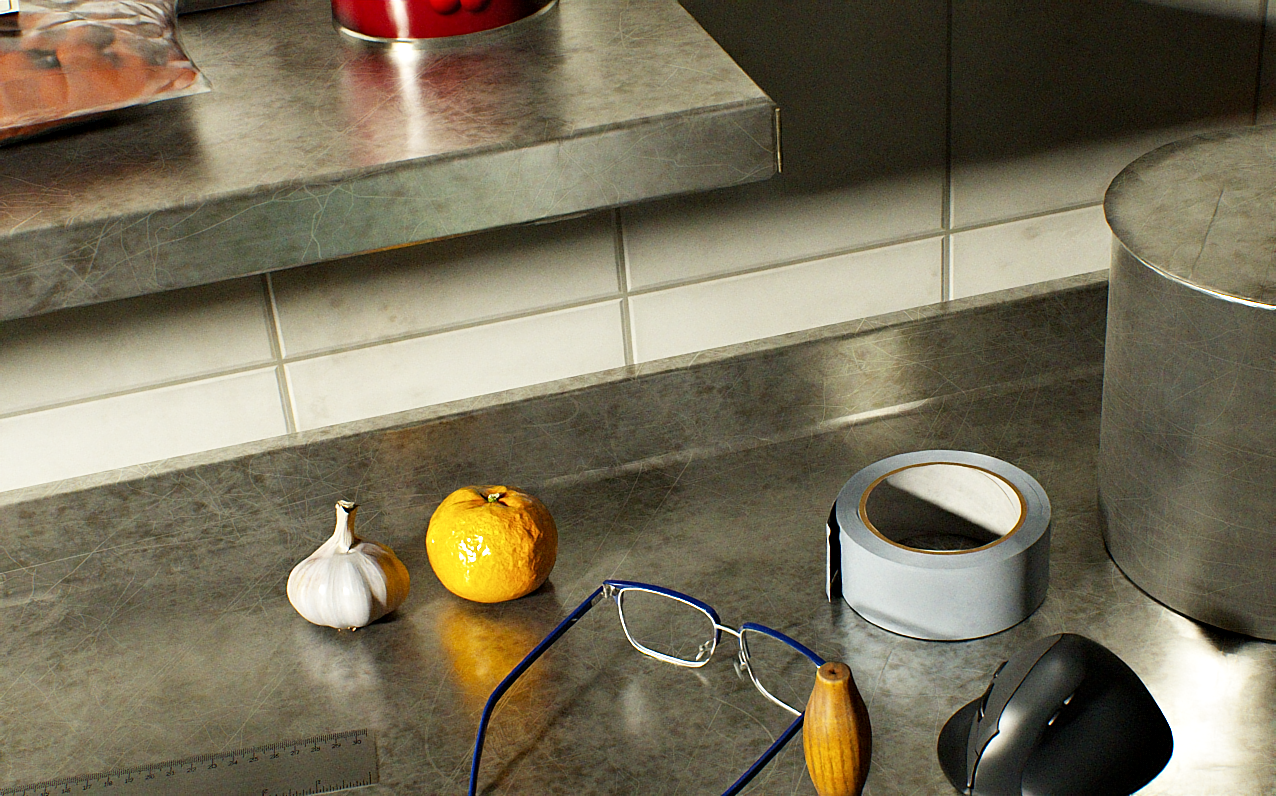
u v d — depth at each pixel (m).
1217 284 0.859
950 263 1.144
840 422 1.143
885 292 1.142
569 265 1.077
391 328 1.066
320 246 0.707
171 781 0.911
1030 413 1.139
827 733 0.697
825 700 0.695
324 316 1.051
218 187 0.695
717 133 0.728
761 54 1.045
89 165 0.723
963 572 0.937
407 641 0.993
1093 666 0.850
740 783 0.832
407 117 0.740
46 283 0.686
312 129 0.737
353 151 0.715
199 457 1.054
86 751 0.937
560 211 0.727
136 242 0.688
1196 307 0.874
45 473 1.052
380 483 1.080
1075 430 1.119
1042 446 1.107
